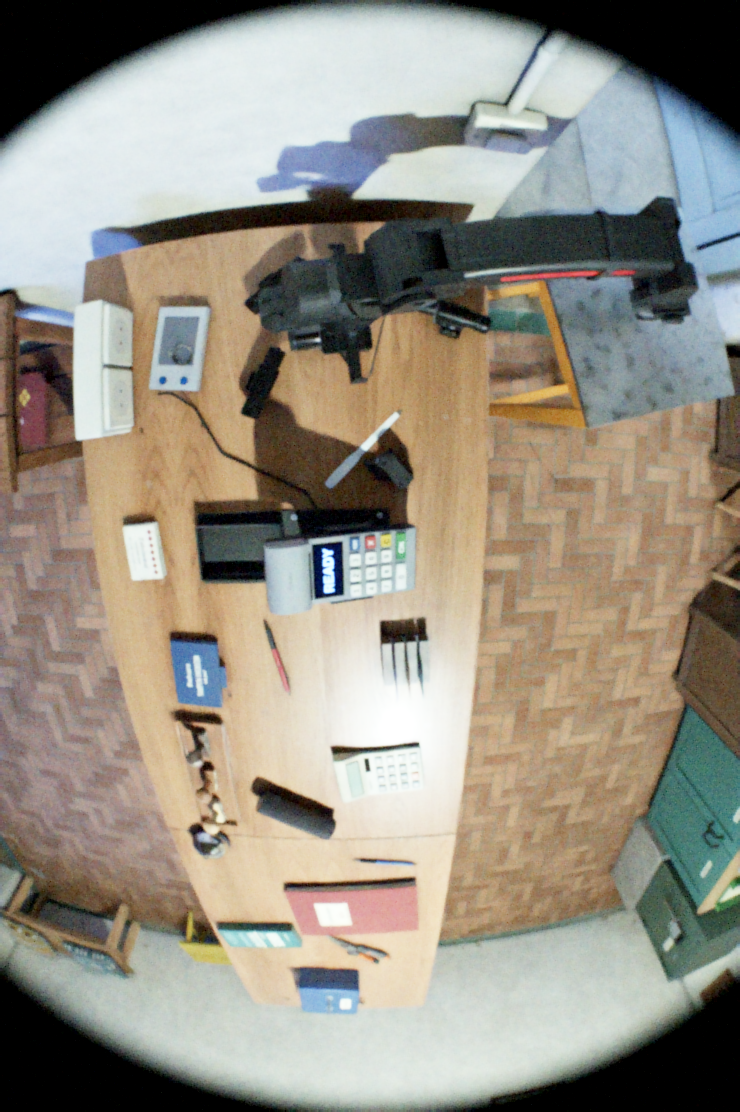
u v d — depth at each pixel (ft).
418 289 1.137
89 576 5.562
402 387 2.213
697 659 5.579
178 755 2.778
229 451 2.271
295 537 2.010
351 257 1.236
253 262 2.006
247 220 2.255
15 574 5.517
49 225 1.678
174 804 2.909
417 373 2.196
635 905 6.554
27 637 5.795
